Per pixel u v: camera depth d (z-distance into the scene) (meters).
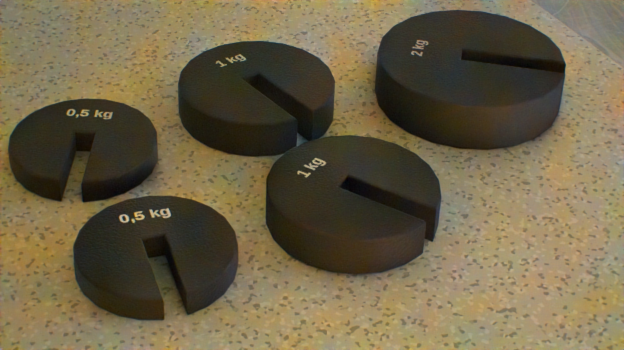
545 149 0.720
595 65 0.795
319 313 0.604
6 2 0.834
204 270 0.604
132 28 0.812
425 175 0.658
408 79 0.719
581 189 0.690
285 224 0.628
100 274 0.599
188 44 0.799
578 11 0.915
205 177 0.687
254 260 0.633
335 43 0.806
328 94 0.717
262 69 0.736
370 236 0.616
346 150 0.674
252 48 0.755
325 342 0.588
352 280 0.624
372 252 0.619
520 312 0.609
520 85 0.718
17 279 0.616
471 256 0.641
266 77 0.730
